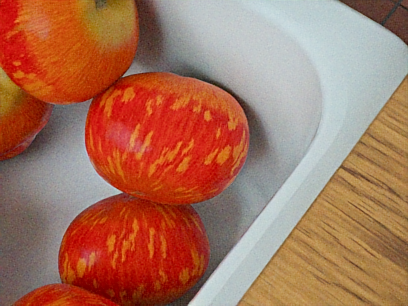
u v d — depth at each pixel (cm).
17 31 29.5
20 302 32.5
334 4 28.6
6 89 34.7
